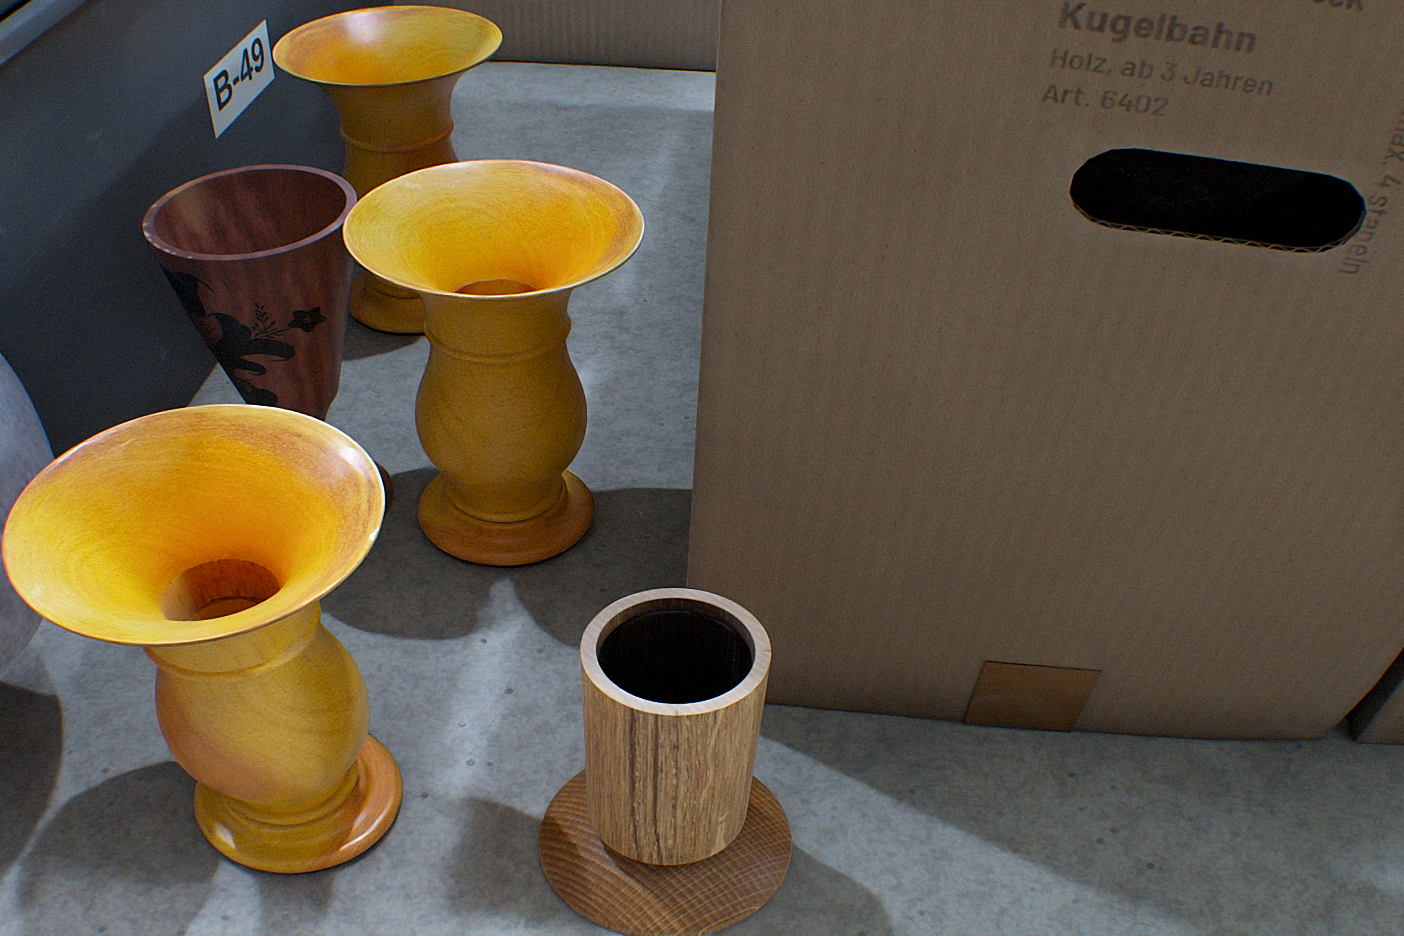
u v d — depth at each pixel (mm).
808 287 430
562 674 623
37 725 588
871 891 538
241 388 621
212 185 593
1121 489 480
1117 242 401
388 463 732
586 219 586
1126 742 598
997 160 385
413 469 728
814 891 538
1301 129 361
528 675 622
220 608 489
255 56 764
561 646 636
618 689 435
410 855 546
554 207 595
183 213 588
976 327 435
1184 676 559
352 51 739
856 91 374
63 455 443
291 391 618
